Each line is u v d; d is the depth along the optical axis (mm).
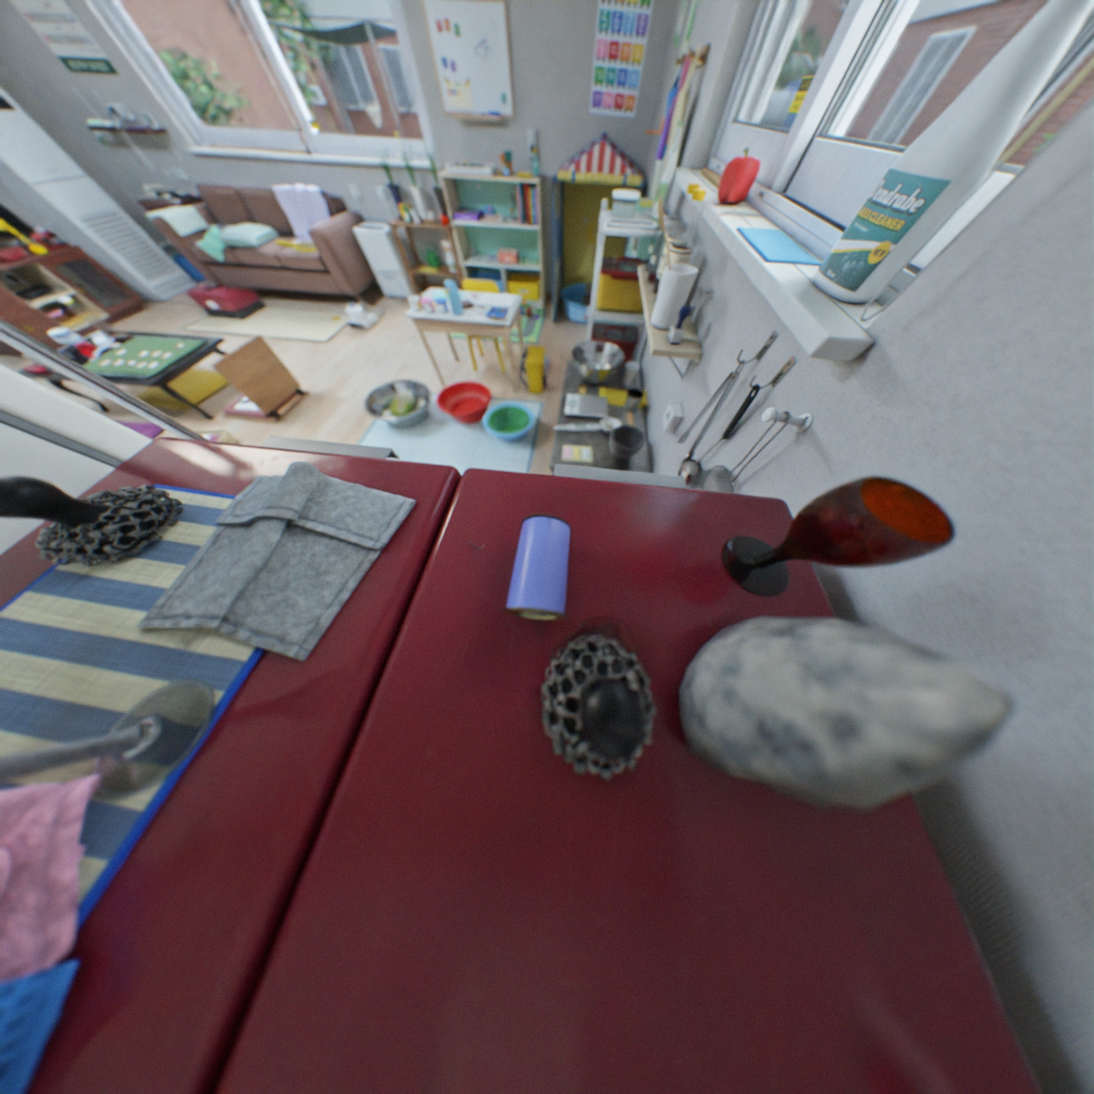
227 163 2273
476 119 1908
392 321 2520
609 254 2522
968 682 93
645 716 174
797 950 145
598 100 1826
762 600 248
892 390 261
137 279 2449
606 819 170
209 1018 131
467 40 1683
